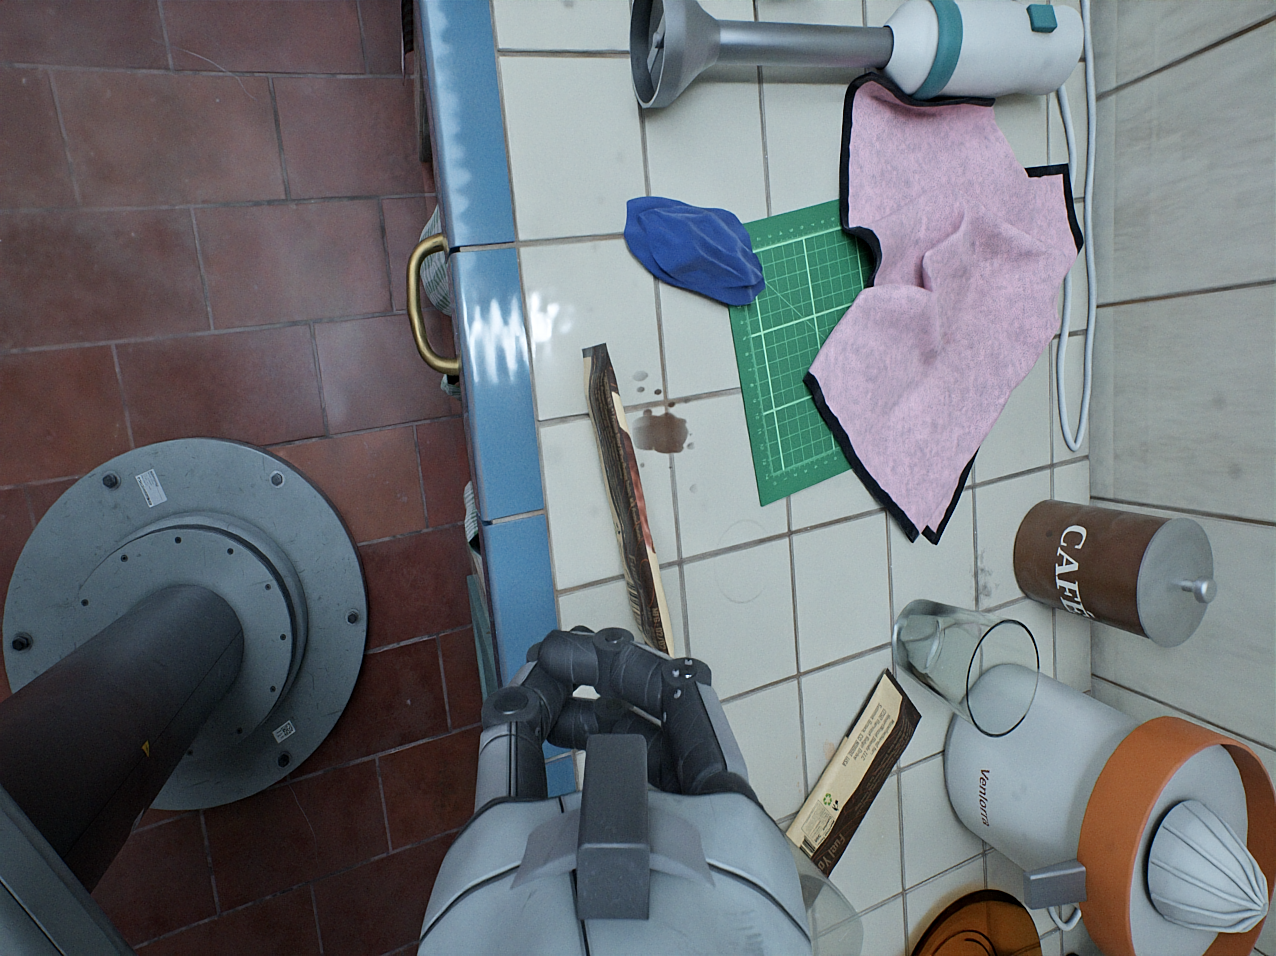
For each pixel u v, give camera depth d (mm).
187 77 1082
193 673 841
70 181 1044
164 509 1080
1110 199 586
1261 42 481
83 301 1061
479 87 413
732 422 495
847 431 516
